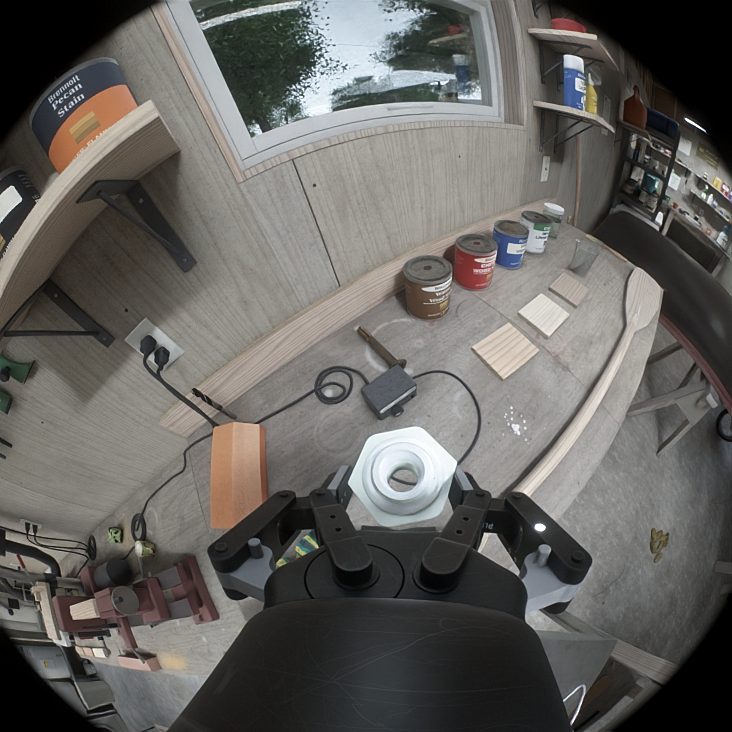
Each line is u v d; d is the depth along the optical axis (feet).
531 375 1.363
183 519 1.600
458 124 1.013
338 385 1.656
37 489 0.841
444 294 1.559
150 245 0.806
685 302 1.242
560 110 0.708
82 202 0.253
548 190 1.966
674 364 2.901
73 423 0.990
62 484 1.089
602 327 1.354
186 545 1.469
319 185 1.082
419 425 1.405
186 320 1.226
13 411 0.514
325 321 1.820
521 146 1.300
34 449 0.745
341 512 0.289
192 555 1.415
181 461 1.913
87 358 0.884
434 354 1.624
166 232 0.811
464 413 1.370
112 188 0.364
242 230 1.062
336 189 1.148
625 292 1.431
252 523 0.276
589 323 1.408
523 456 1.145
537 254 1.942
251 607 1.009
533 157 1.451
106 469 1.429
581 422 1.033
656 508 1.913
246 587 0.191
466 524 0.236
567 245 1.943
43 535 1.005
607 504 2.532
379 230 1.520
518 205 1.963
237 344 1.580
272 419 1.670
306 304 1.681
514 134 1.168
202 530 1.523
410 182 1.309
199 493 1.492
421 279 1.471
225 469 1.313
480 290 1.820
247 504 1.233
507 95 0.913
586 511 2.660
